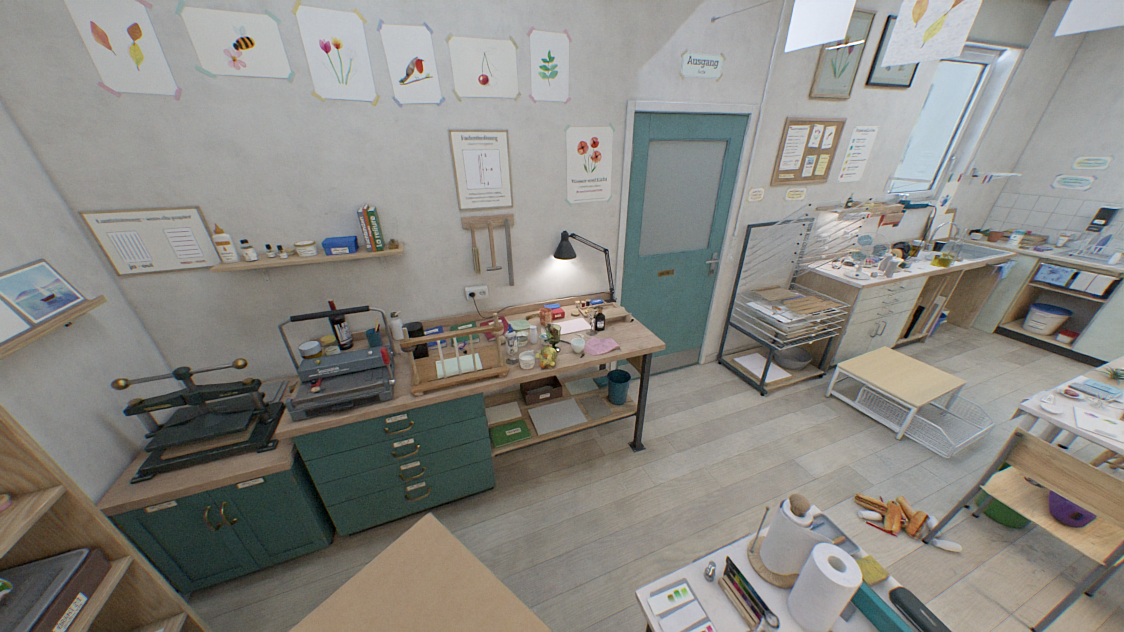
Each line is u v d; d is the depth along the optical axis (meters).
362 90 1.644
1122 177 3.357
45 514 0.979
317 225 1.802
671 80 2.149
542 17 1.779
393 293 2.080
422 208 1.945
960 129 3.528
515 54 1.801
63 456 1.284
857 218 2.874
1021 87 3.398
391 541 1.916
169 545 1.516
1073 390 1.870
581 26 1.857
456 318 2.252
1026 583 1.755
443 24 1.651
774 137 2.601
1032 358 3.500
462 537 1.935
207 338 1.836
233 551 1.631
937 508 2.099
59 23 1.272
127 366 1.596
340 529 1.814
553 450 2.465
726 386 3.094
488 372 1.746
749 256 3.027
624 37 1.954
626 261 2.591
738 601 1.017
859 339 3.176
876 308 3.058
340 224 1.837
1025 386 3.113
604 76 2.001
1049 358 3.502
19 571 0.986
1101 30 3.334
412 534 1.027
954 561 1.841
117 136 1.433
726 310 3.211
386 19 1.574
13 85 1.292
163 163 1.511
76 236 1.476
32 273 1.282
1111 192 3.421
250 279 1.796
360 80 1.626
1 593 0.906
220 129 1.530
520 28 1.765
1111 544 1.474
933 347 3.672
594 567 1.804
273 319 1.910
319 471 1.630
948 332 3.949
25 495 0.936
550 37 1.825
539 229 2.241
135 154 1.471
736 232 2.840
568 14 1.814
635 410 2.386
